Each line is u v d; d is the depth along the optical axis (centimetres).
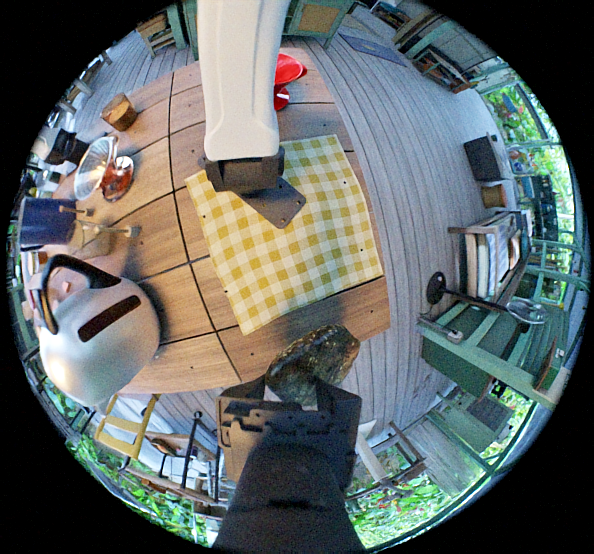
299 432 7.9
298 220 30.8
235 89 7.0
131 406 91.8
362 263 34.4
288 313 32.7
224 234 28.6
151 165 23.5
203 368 30.7
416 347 142.0
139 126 20.5
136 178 23.0
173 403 101.7
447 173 126.5
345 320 35.4
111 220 22.8
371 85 99.4
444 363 113.0
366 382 134.1
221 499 76.8
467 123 132.8
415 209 121.0
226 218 28.3
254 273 30.5
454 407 133.3
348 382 129.5
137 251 25.3
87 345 9.2
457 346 88.7
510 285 98.2
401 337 134.5
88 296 12.8
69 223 16.7
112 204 22.3
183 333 29.1
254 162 15.0
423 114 113.6
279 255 31.0
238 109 8.6
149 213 25.0
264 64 5.6
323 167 30.4
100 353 10.7
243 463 6.7
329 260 32.9
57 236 13.4
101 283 16.1
